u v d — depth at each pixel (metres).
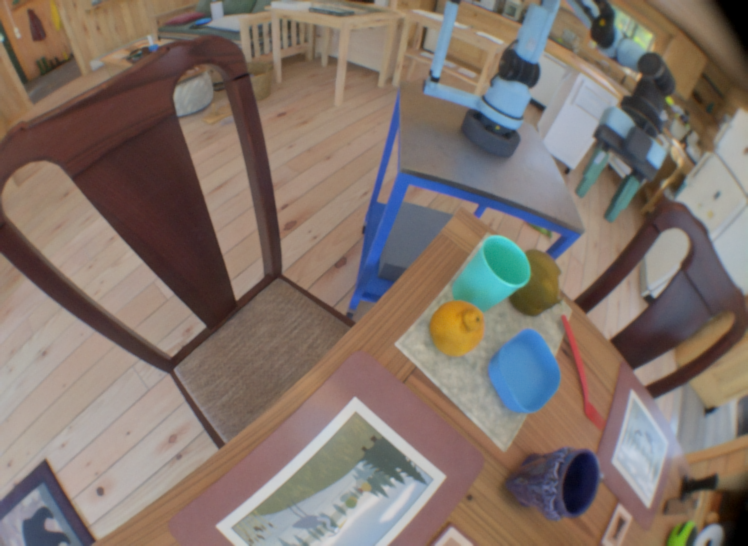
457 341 0.298
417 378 0.335
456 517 0.243
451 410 0.311
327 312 0.709
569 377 0.312
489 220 1.453
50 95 2.907
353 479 0.275
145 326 1.180
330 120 1.930
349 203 1.503
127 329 0.475
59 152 0.253
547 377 0.293
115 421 0.974
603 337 0.336
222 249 1.369
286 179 1.602
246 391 0.608
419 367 0.339
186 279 0.514
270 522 0.253
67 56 4.117
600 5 0.117
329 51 2.492
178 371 0.640
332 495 0.267
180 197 0.413
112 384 1.050
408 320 0.373
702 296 0.170
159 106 0.312
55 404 0.988
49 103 2.717
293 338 0.667
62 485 0.814
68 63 3.876
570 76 1.338
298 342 0.662
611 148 0.200
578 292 1.203
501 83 0.447
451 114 0.648
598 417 0.271
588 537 0.174
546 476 0.186
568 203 0.492
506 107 0.473
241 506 0.262
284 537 0.244
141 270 1.322
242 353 0.652
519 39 0.353
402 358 0.348
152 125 0.323
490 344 0.346
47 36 3.441
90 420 0.968
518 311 0.368
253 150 0.453
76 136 0.259
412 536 0.234
